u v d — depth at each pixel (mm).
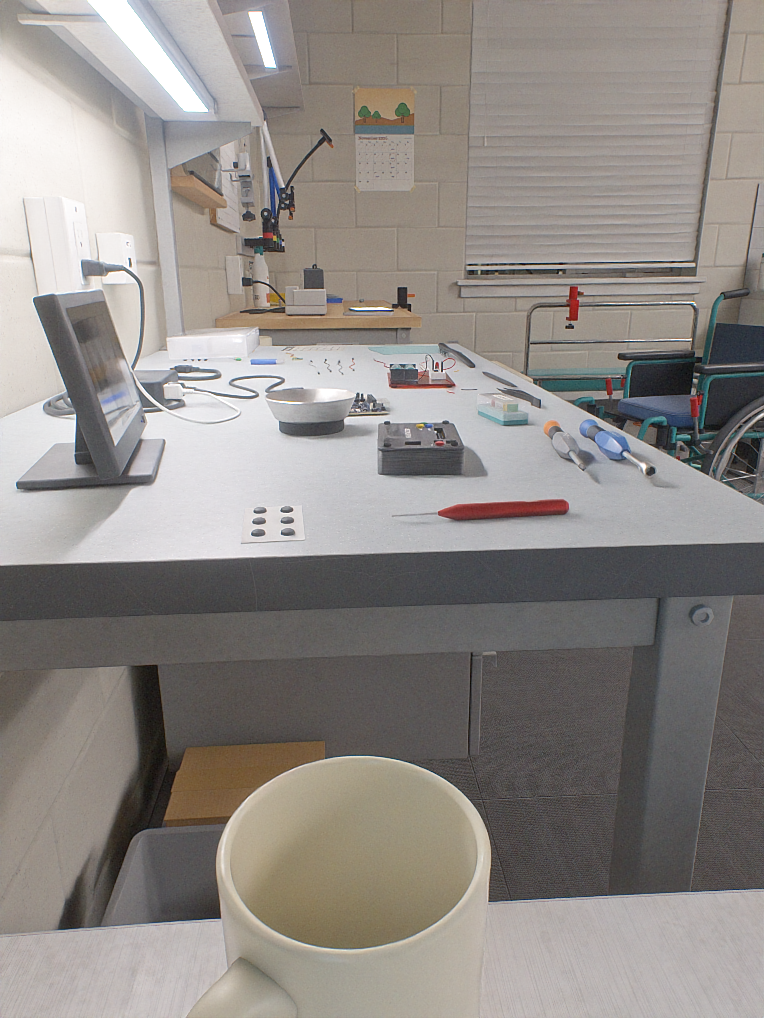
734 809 1428
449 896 245
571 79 3481
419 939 184
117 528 411
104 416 461
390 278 3669
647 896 315
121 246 1068
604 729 1675
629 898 314
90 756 981
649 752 455
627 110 3537
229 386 943
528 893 1236
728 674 1902
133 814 1174
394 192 3548
